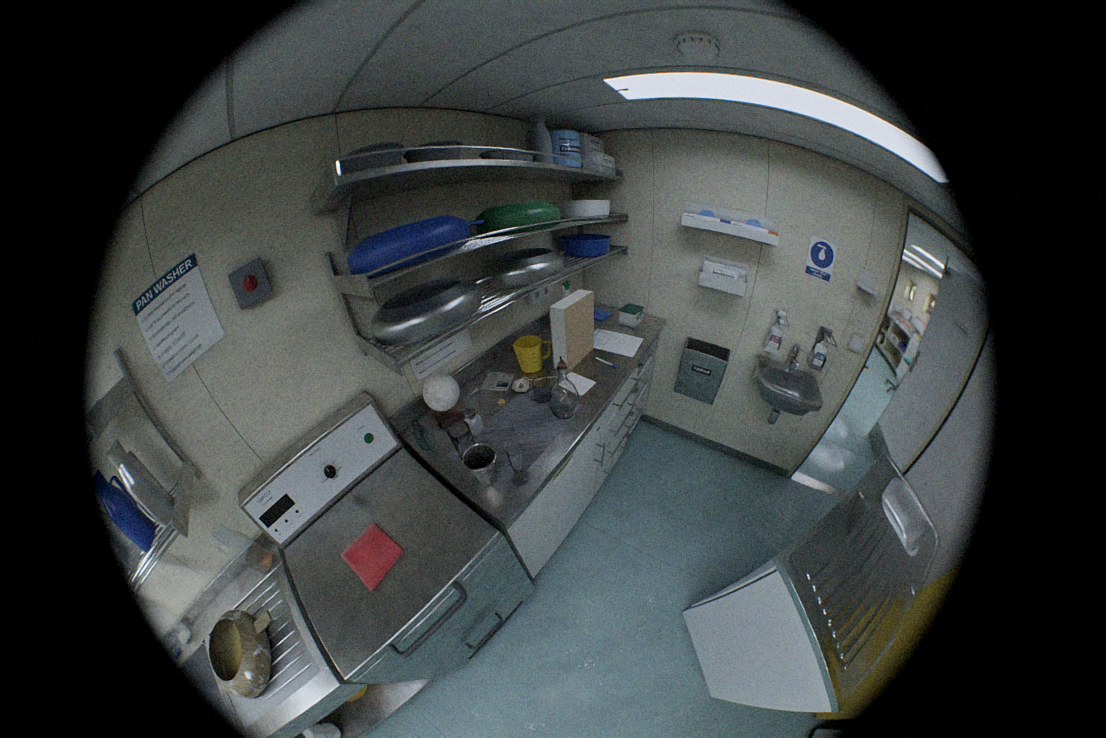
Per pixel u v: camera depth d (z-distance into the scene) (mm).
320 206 412
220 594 301
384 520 631
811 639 242
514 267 878
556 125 954
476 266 1026
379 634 379
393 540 580
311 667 272
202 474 340
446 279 821
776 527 1181
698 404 1697
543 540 1044
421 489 716
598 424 1081
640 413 2014
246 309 409
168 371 228
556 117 834
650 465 1764
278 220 395
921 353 691
